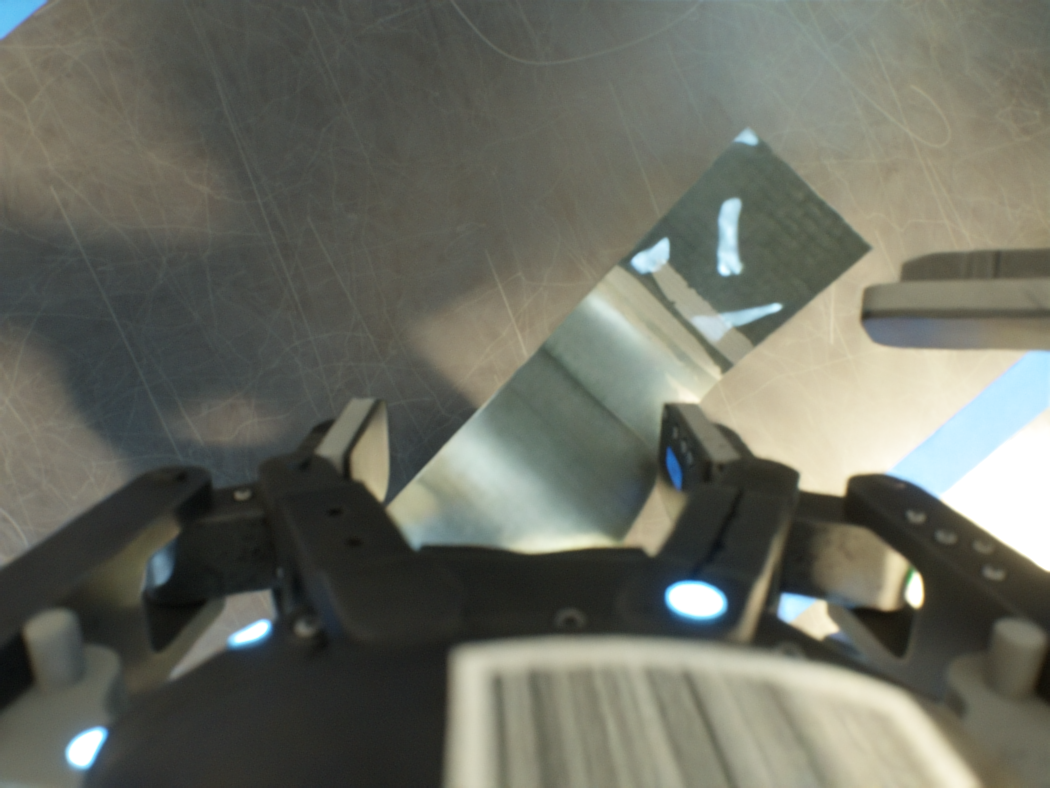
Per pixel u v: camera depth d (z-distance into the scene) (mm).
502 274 238
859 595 115
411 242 237
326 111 235
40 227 234
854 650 121
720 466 129
